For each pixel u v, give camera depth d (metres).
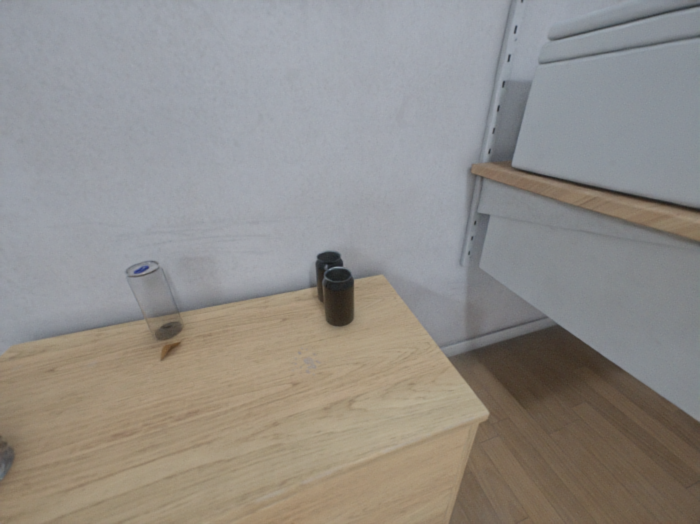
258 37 0.502
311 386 0.478
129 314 0.646
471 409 0.438
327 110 0.588
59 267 0.564
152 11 0.450
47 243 0.540
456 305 0.991
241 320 0.626
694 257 0.418
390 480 0.446
